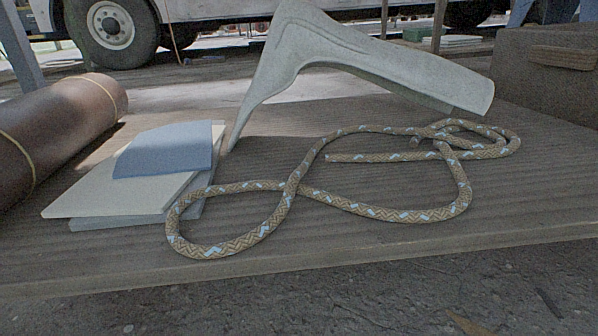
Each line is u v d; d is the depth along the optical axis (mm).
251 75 2451
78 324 487
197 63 3335
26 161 324
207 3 3040
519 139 389
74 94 457
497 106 547
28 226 306
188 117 618
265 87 420
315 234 265
